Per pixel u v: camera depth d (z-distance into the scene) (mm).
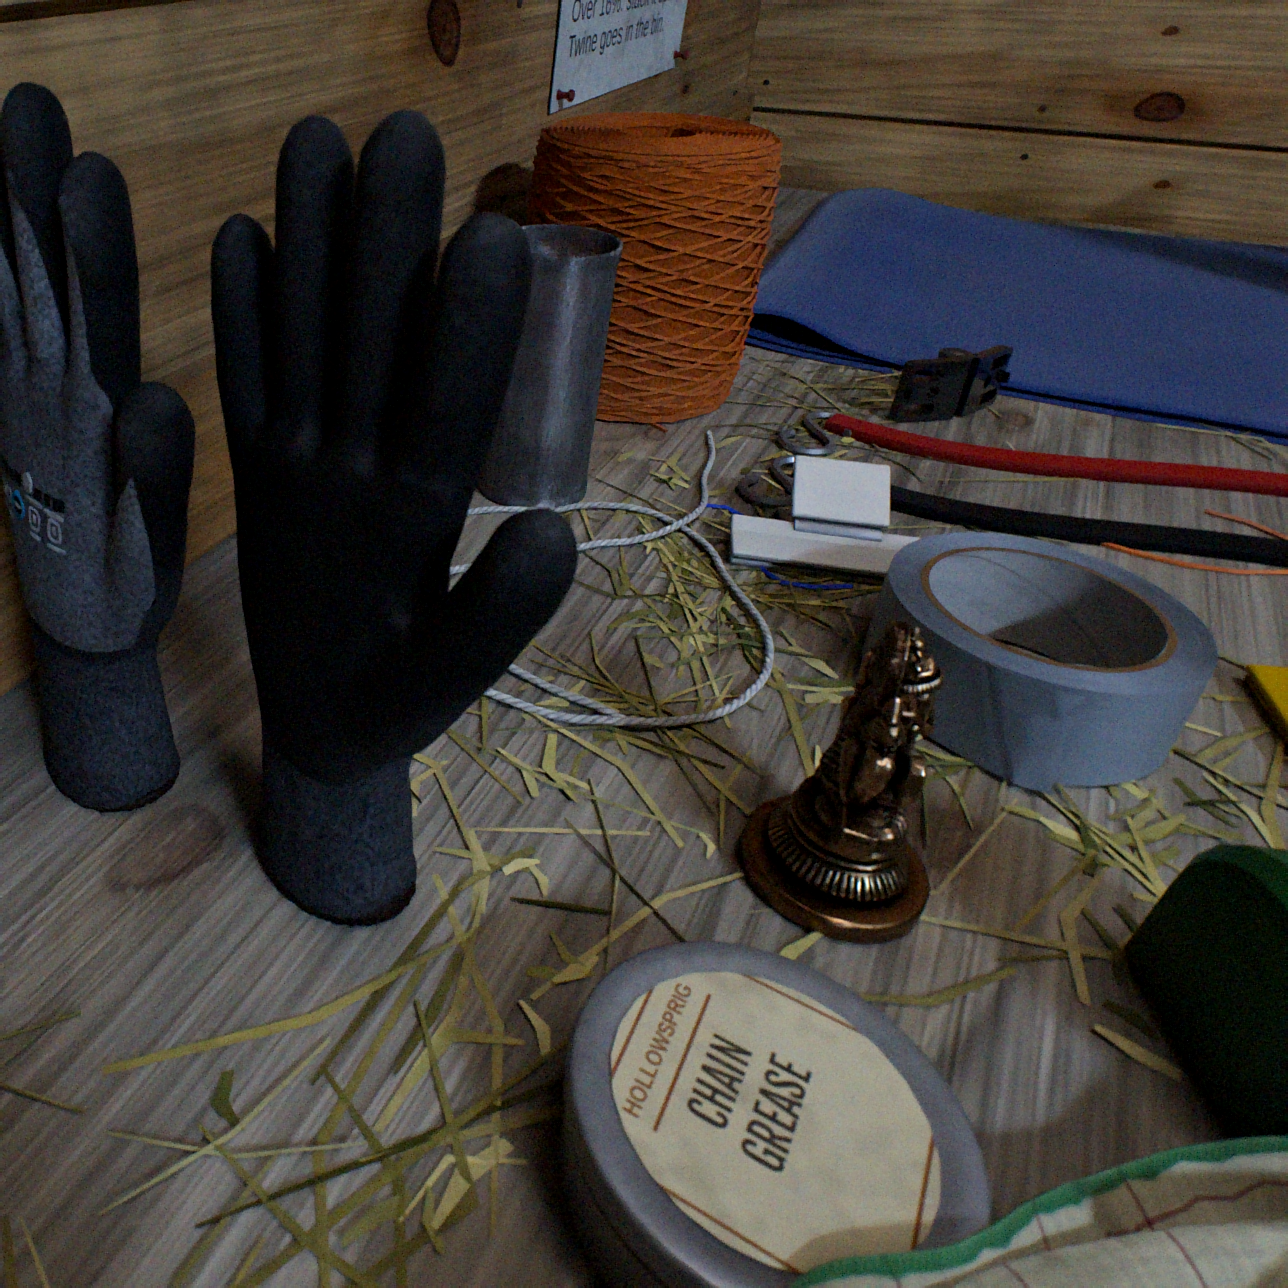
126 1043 312
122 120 445
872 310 814
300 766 324
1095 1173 275
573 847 373
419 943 339
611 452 640
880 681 313
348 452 267
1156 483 590
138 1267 261
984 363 656
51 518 339
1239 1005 280
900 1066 261
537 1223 267
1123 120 1045
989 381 672
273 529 296
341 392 265
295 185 253
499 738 423
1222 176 1019
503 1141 285
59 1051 311
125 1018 319
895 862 340
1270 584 505
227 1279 258
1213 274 892
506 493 598
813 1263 224
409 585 268
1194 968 297
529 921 347
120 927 348
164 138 469
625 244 619
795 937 339
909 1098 254
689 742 419
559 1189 274
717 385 671
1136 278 892
